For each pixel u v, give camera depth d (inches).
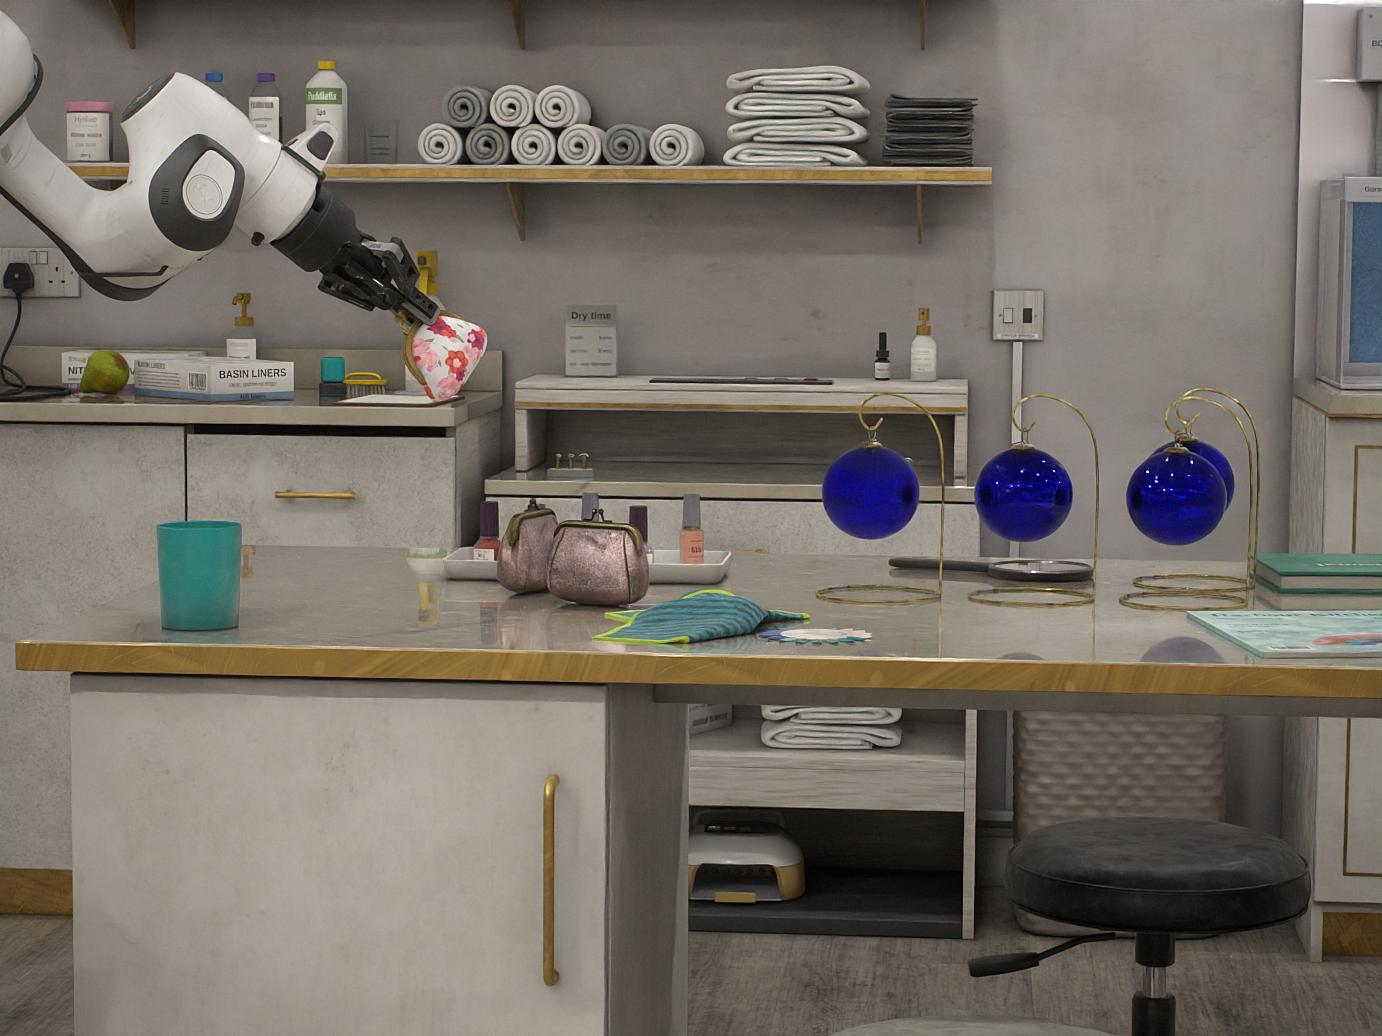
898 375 207.35
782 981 183.09
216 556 110.85
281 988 109.45
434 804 108.26
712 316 208.15
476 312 209.66
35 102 211.12
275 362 197.48
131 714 108.98
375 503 192.13
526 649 106.85
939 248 206.26
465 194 208.93
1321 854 187.19
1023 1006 177.64
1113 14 203.65
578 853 107.94
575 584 118.64
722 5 206.03
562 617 115.42
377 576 128.10
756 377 206.53
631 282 208.45
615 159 198.92
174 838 109.28
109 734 109.13
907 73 205.31
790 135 198.31
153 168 108.90
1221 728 192.99
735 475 197.76
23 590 194.84
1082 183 204.93
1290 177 203.61
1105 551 207.20
